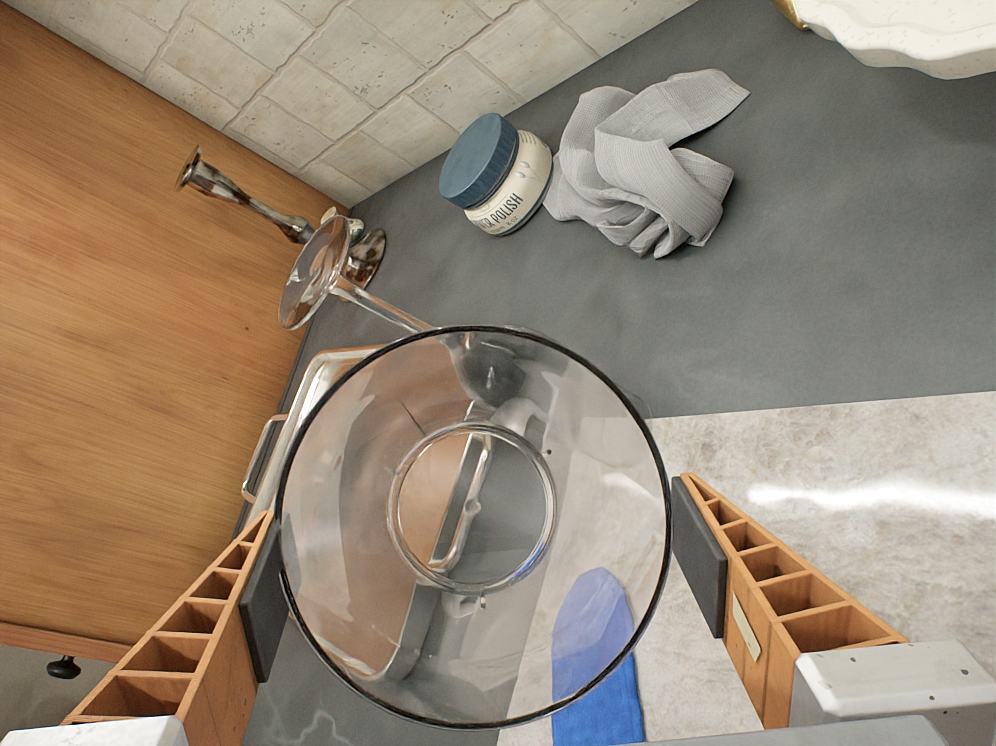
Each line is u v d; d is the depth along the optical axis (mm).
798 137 440
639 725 361
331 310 914
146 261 843
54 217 788
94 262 808
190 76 822
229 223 909
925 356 330
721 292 438
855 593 312
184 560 834
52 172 792
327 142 879
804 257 402
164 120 872
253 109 852
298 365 926
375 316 806
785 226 421
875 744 88
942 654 106
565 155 553
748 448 380
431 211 803
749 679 133
